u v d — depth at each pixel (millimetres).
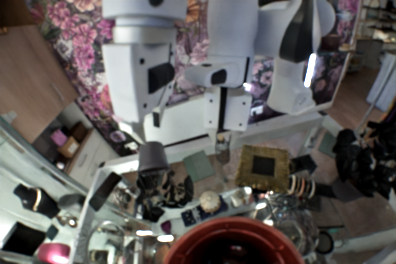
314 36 142
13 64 416
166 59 156
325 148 322
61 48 715
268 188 286
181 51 953
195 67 213
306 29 138
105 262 562
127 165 495
